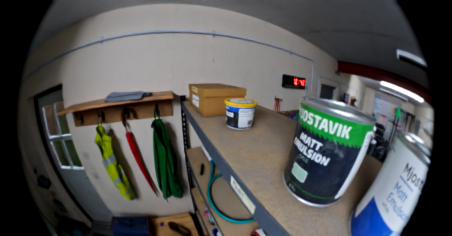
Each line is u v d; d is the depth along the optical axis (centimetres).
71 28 32.2
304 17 73.1
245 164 28.7
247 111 44.7
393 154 6.1
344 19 48.8
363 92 388.3
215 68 98.4
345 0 29.1
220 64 98.9
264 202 18.6
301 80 136.9
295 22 87.9
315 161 15.6
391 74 78.9
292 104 147.8
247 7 77.5
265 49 110.6
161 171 87.4
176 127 99.9
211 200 56.6
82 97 58.7
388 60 55.9
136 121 85.0
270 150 34.4
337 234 9.2
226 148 35.1
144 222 86.7
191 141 108.8
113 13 50.0
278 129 48.3
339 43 97.4
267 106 131.3
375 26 29.9
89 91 61.0
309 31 98.5
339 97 218.9
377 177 8.7
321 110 14.5
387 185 5.4
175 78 88.6
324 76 167.2
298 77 133.3
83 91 58.1
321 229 11.3
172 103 93.3
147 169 98.8
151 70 79.6
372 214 5.7
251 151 33.9
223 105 60.9
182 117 95.0
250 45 103.5
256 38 103.5
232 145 36.7
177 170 111.4
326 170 14.3
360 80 299.3
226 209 53.5
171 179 92.6
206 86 65.6
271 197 19.5
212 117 58.6
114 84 70.0
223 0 68.7
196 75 94.3
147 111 85.2
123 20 56.7
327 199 14.7
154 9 63.9
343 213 12.3
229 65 102.1
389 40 28.2
